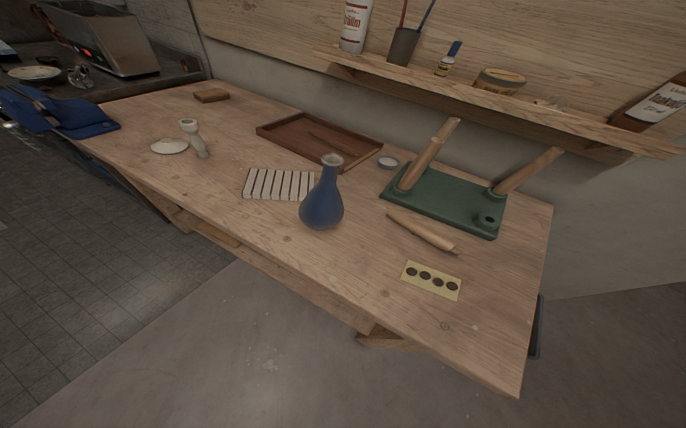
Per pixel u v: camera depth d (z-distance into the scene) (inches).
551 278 35.40
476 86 18.95
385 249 20.02
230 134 29.00
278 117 33.15
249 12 27.27
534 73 18.85
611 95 17.61
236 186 23.10
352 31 20.86
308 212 17.42
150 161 24.14
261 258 43.58
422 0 18.97
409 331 15.76
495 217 21.77
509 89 17.96
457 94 19.13
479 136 25.27
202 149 24.42
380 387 39.77
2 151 66.98
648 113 15.44
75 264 47.92
